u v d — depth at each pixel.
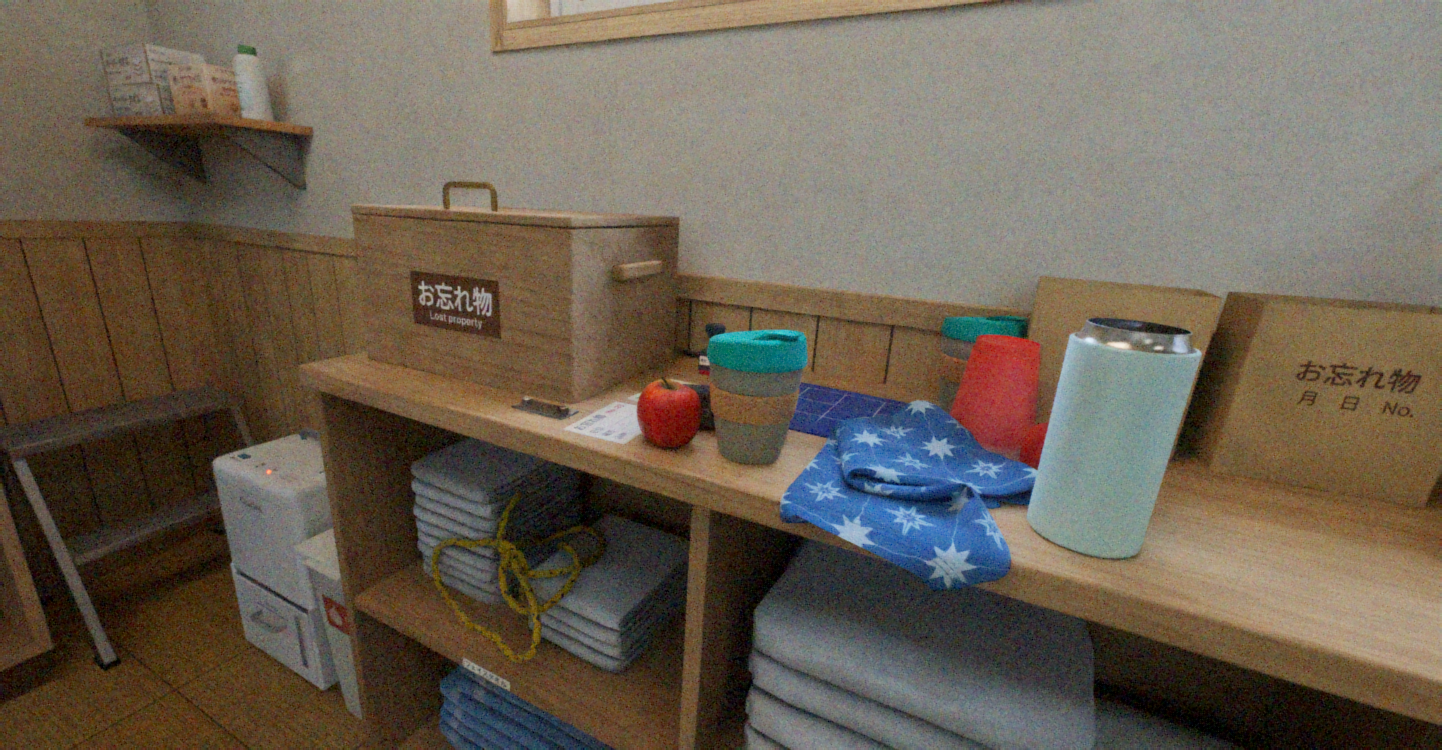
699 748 0.640
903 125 0.743
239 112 1.295
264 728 1.155
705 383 0.794
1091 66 0.643
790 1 0.764
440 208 0.747
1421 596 0.394
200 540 1.750
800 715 0.608
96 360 1.509
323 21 1.194
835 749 0.584
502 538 0.847
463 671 0.967
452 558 0.900
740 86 0.829
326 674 1.227
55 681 1.246
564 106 0.973
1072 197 0.678
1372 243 0.576
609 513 1.127
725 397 0.530
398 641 0.990
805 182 0.818
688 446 0.587
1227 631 0.361
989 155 0.707
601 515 1.138
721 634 0.636
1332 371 0.524
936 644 0.568
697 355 0.917
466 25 1.028
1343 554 0.442
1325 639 0.349
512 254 0.673
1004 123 0.692
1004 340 0.602
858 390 0.794
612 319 0.734
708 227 0.903
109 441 1.559
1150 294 0.572
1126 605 0.384
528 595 0.774
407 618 0.858
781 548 0.801
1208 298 0.551
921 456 0.548
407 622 0.850
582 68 0.940
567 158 0.994
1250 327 0.551
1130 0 0.616
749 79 0.820
